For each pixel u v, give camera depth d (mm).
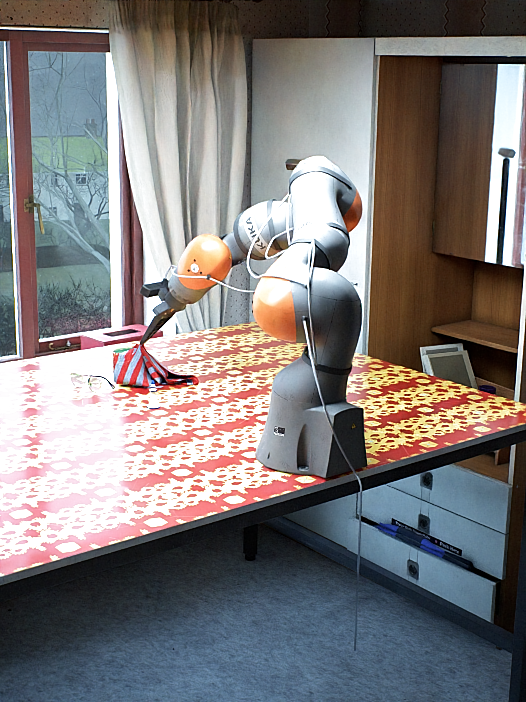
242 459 2534
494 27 3781
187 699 3166
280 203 2723
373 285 3674
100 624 3579
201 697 3177
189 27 3650
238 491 2344
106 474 2429
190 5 3622
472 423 2813
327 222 2574
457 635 3544
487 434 2734
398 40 3384
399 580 3433
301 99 3767
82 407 2894
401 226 3701
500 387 3741
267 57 3872
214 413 2861
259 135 3970
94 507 2249
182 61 3649
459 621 3231
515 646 3072
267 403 2952
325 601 3754
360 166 3594
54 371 3224
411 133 3640
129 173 3640
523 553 2999
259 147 3980
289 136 3844
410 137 3641
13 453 2550
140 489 2347
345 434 2426
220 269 2893
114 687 3221
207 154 3746
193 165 3809
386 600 3768
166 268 3758
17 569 1971
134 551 2132
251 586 3853
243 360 3374
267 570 3977
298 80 3765
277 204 2810
